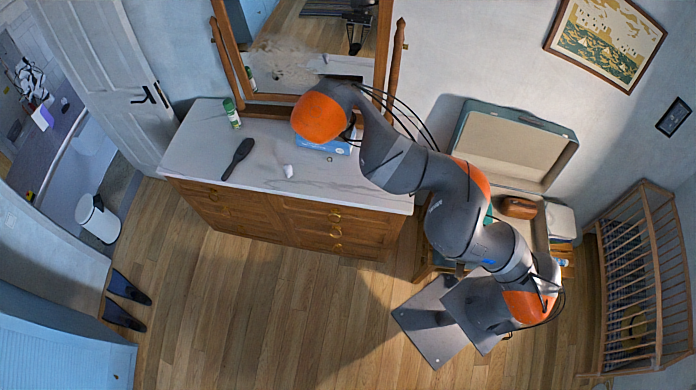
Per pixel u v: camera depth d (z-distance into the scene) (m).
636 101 0.755
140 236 1.897
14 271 0.724
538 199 1.419
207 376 1.455
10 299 0.532
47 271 1.044
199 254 1.852
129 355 1.317
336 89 0.631
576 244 1.657
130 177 2.160
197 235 1.918
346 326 1.656
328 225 1.378
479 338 1.009
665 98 0.625
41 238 1.008
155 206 2.023
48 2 0.513
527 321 0.690
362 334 1.632
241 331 1.620
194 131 1.271
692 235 0.806
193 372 1.457
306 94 0.636
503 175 1.447
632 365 0.927
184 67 1.200
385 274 1.810
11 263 0.706
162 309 1.645
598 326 1.507
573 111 0.993
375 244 1.476
